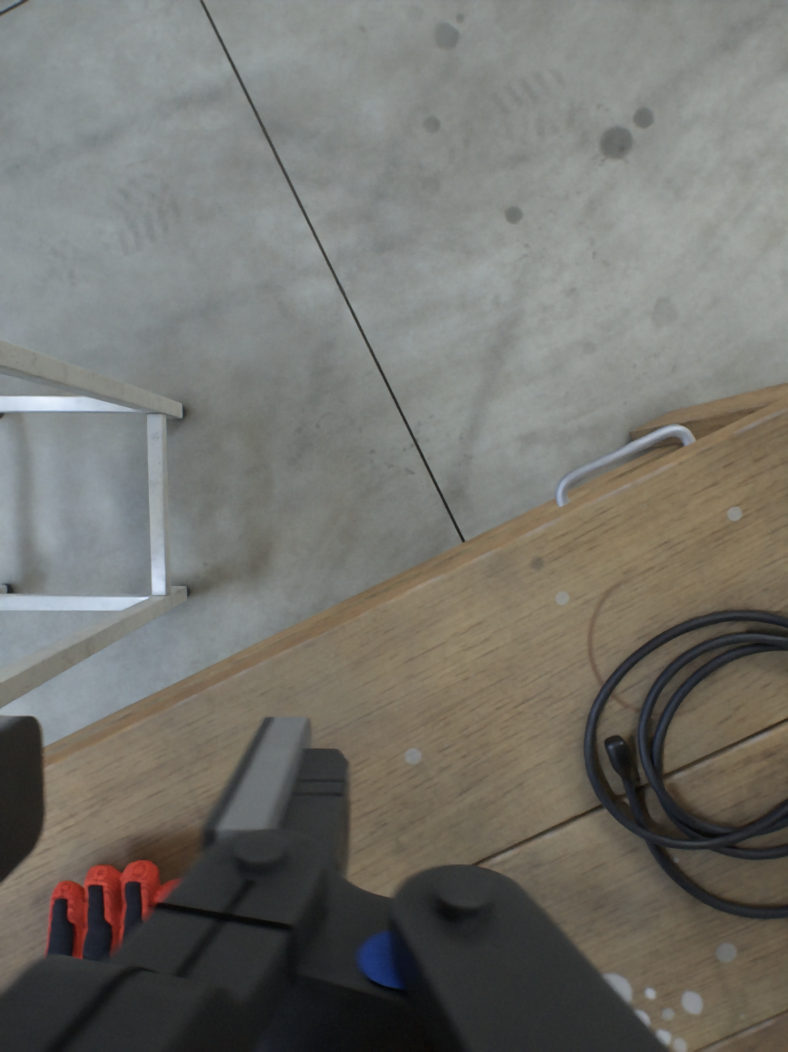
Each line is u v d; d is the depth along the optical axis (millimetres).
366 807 400
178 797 399
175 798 400
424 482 1298
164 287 1265
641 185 1245
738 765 396
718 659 385
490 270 1260
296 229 1255
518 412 1285
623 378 1278
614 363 1275
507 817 400
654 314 1267
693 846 388
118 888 377
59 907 375
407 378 1279
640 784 398
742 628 389
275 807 76
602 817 399
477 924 54
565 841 401
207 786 399
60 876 404
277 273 1262
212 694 394
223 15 1220
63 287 1266
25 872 404
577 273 1260
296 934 54
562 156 1241
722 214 1249
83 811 400
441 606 388
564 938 52
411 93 1231
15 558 1314
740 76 1227
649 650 384
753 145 1238
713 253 1256
